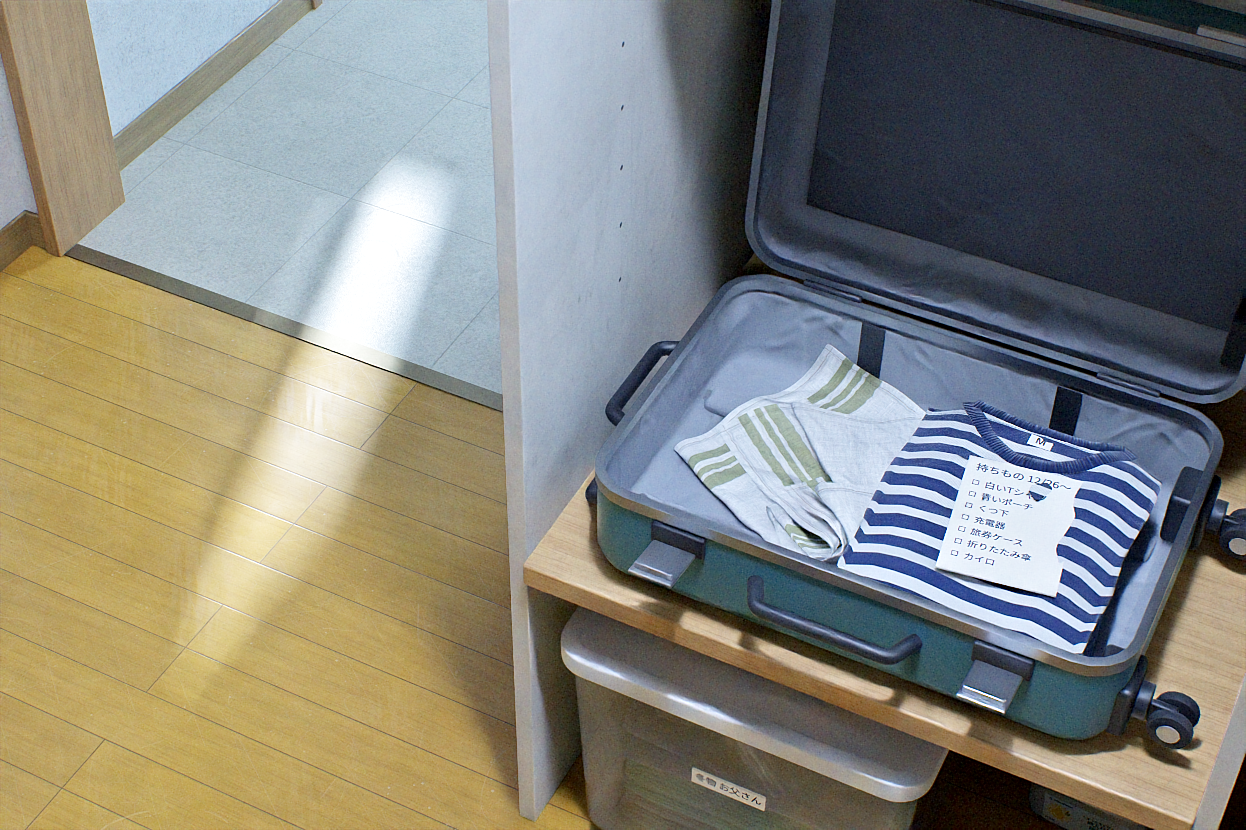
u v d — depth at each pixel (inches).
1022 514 70.10
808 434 76.66
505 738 88.40
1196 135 71.40
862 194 78.87
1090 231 75.19
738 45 77.04
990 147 75.31
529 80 60.84
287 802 85.75
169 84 121.41
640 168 71.72
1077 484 71.24
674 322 80.68
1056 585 67.64
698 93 74.70
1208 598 72.74
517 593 75.53
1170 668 70.28
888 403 78.85
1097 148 73.37
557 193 65.59
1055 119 73.55
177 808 85.46
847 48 75.94
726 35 75.45
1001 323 76.02
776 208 79.93
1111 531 69.81
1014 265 77.38
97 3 112.66
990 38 73.10
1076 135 73.49
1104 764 67.17
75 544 96.79
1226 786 64.21
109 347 107.51
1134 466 71.90
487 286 111.66
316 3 132.75
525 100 61.04
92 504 98.80
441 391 105.19
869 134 77.38
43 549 96.52
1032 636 66.54
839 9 75.27
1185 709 66.17
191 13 121.13
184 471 100.57
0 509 98.48
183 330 108.61
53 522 97.86
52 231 111.93
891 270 78.62
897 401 78.76
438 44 129.93
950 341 75.84
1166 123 71.68
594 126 66.62
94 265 112.62
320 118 123.59
